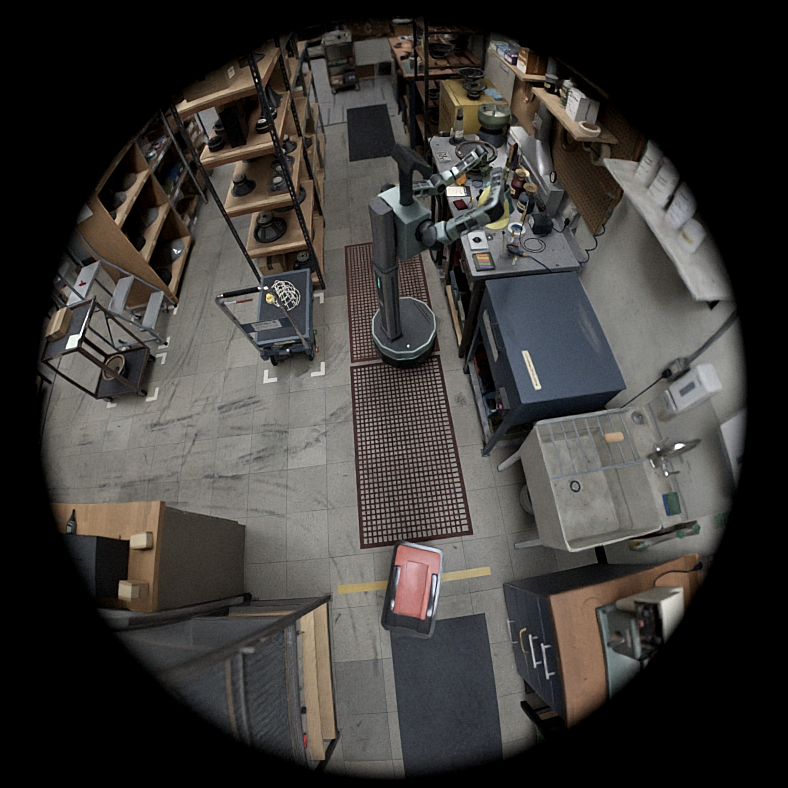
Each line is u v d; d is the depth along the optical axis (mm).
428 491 2199
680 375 1181
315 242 3108
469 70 2626
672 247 921
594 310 1609
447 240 1527
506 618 1852
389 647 1834
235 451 2413
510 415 1600
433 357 2627
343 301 2933
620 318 1547
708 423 1064
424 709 1675
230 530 1978
